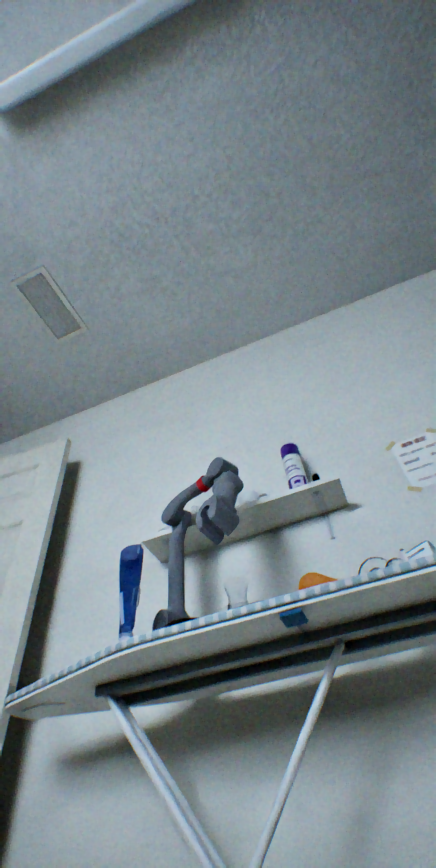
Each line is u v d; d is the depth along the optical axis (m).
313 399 1.862
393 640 0.966
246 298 2.150
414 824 0.922
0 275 1.991
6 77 1.544
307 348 2.104
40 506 1.831
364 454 1.579
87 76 1.558
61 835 1.162
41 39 1.487
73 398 2.465
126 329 2.212
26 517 1.813
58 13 1.448
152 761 0.932
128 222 1.884
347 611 0.903
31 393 2.422
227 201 1.858
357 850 0.930
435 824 0.910
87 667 1.003
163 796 0.875
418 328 1.897
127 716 1.058
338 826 0.966
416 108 1.691
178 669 1.012
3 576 1.648
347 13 1.500
